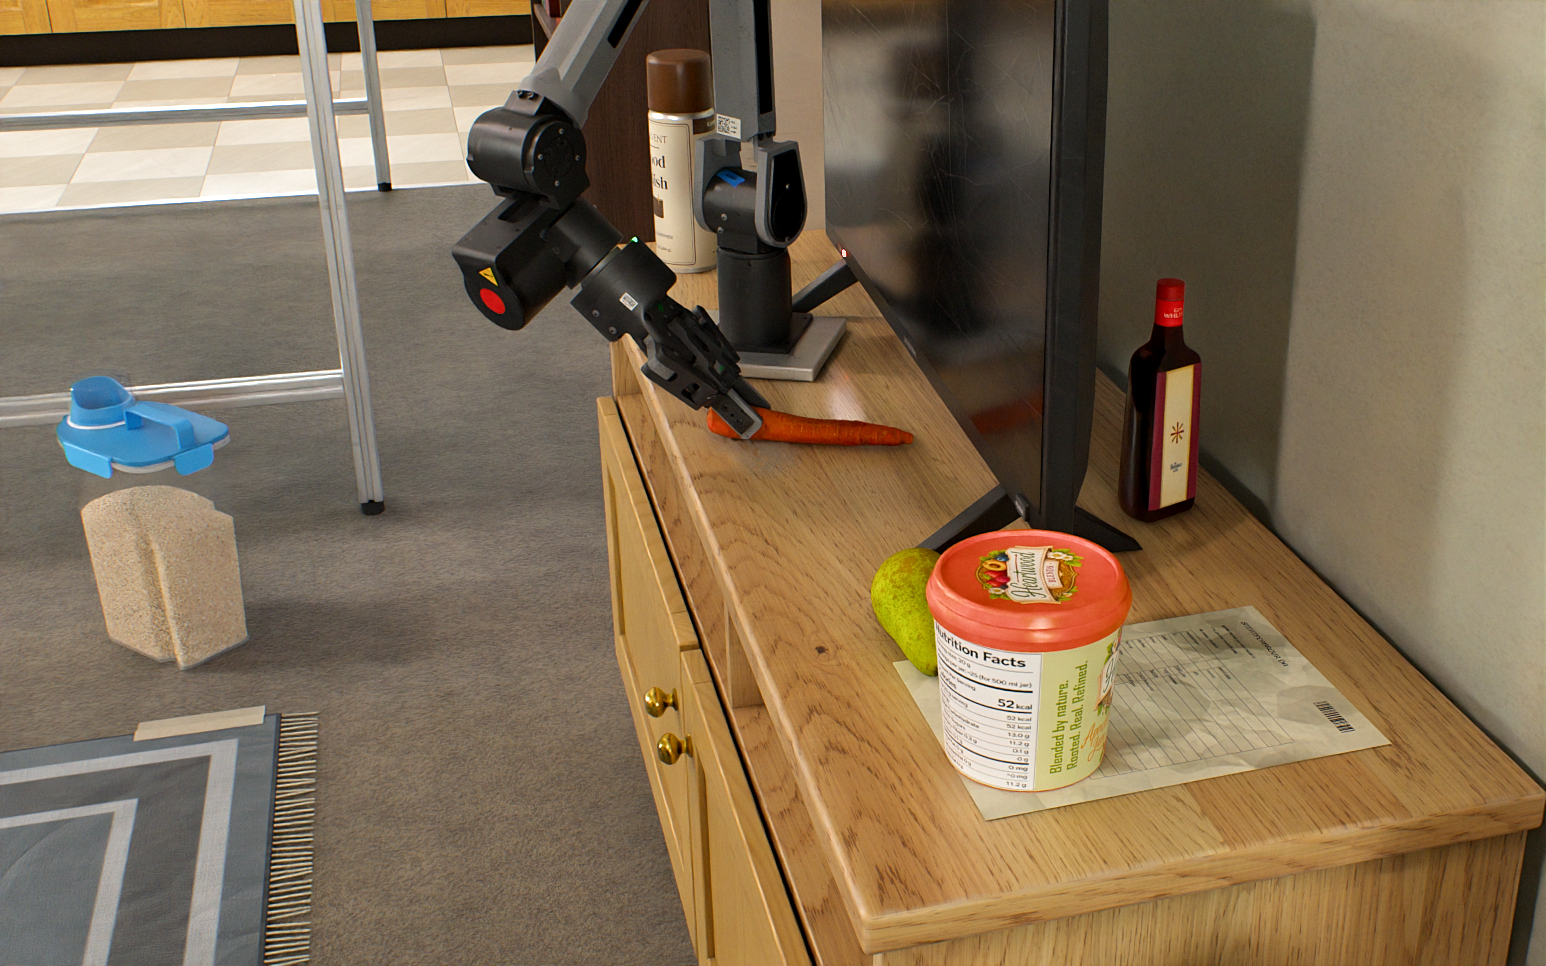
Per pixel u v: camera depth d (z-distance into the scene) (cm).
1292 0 124.2
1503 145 102.1
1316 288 125.3
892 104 145.8
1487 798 100.3
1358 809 99.1
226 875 184.1
